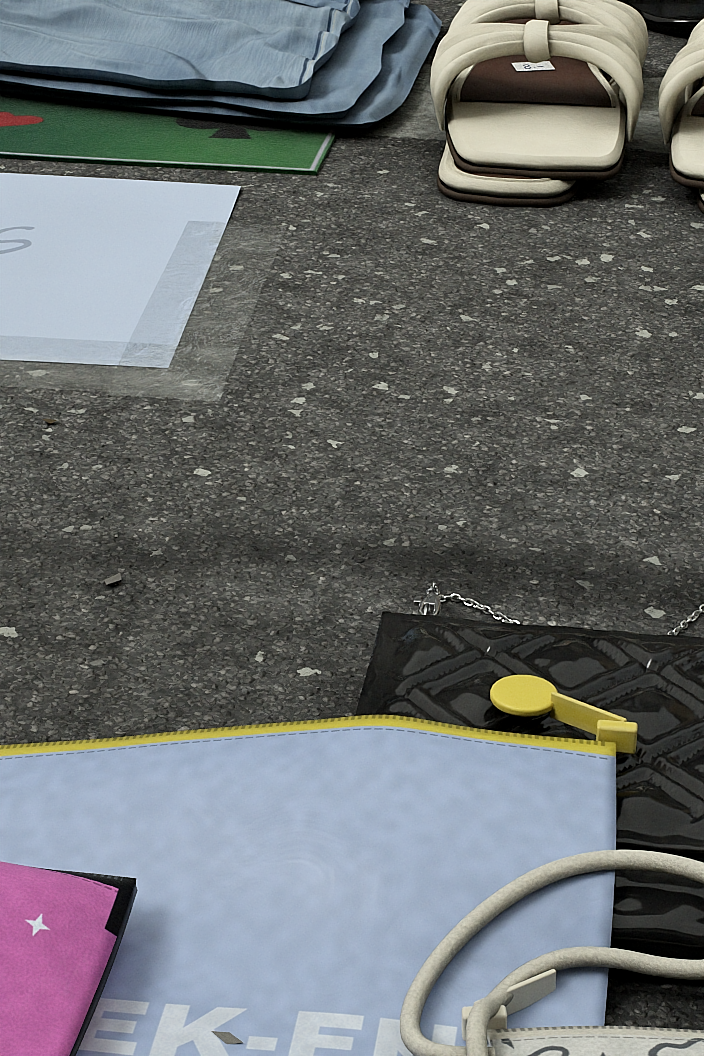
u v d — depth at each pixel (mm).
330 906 678
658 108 1210
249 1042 648
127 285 1096
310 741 719
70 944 652
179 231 1153
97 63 1297
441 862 679
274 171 1223
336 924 675
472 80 1281
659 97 1219
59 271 1109
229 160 1232
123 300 1081
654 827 697
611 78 1321
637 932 668
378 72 1309
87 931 657
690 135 1211
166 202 1184
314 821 695
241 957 673
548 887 672
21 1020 632
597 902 669
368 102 1285
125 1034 650
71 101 1309
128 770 725
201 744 730
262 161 1231
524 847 680
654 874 683
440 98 1222
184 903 689
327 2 1366
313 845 690
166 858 699
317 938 673
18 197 1189
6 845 714
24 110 1295
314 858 687
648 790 706
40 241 1141
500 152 1188
